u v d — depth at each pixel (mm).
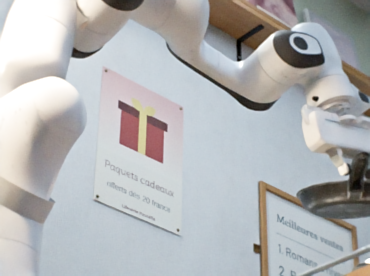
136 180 2710
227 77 1907
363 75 3487
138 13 1739
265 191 3047
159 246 2676
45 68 1512
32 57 1504
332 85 1879
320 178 3302
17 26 1538
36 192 1385
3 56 1509
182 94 2990
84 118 1420
